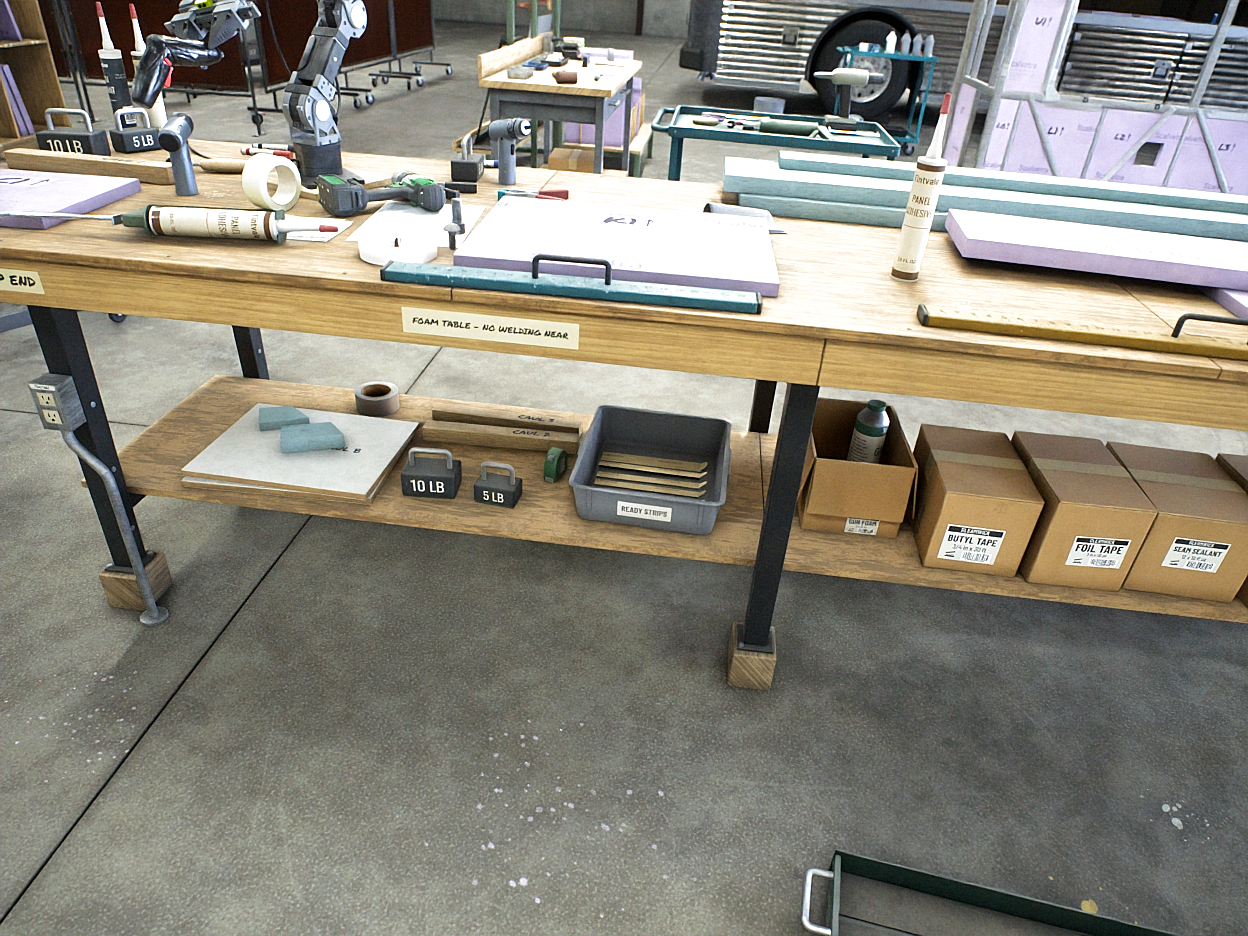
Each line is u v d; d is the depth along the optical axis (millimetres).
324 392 2276
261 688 1731
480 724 1690
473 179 1926
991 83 5462
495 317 1339
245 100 8028
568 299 1307
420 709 1712
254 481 1827
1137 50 8626
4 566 2002
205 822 1459
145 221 1403
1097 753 1725
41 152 1784
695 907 1387
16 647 1780
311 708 1695
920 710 1799
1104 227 1706
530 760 1622
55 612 1880
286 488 1825
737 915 1379
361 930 1317
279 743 1615
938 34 8761
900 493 1778
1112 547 1675
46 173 1680
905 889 1379
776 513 1607
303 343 3231
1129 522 1640
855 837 1520
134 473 1878
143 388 2831
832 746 1699
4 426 2559
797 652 1930
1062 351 1257
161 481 1857
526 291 1315
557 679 1810
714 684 1827
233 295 1369
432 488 1856
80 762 1546
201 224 1412
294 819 1477
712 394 3076
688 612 2026
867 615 2059
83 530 2143
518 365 3183
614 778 1598
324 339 3276
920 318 1322
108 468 1749
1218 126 5303
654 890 1408
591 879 1418
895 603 2106
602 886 1408
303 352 3160
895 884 1387
